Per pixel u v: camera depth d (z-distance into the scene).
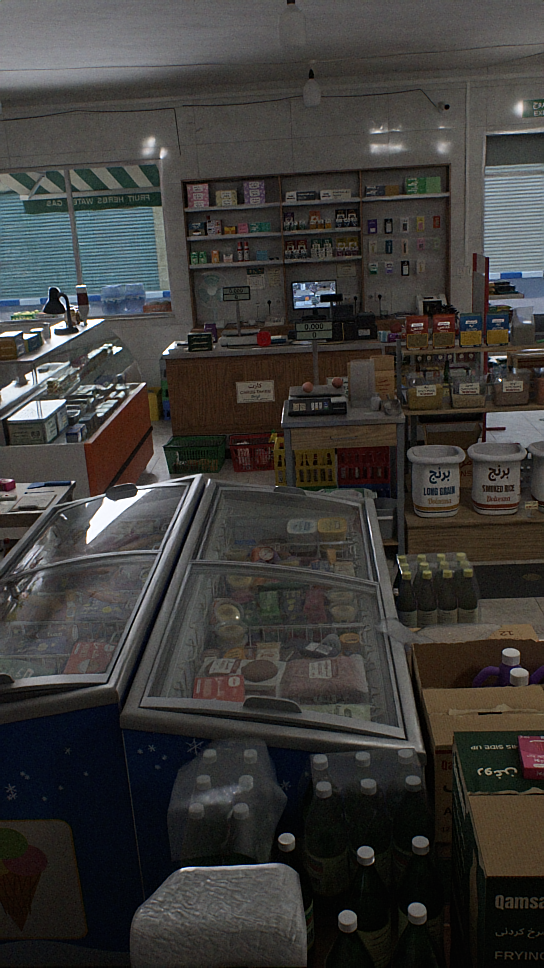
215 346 6.992
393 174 8.101
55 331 6.002
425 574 2.908
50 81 7.116
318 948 1.800
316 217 8.198
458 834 1.747
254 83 7.917
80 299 6.283
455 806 1.789
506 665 2.355
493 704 2.100
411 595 2.932
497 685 2.383
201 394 6.890
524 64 7.766
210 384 6.861
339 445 4.634
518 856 1.457
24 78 6.881
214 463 6.771
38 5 4.547
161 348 8.726
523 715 2.043
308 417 4.675
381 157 8.071
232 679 2.242
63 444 5.107
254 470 6.717
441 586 2.991
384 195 7.998
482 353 6.698
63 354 8.789
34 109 8.043
